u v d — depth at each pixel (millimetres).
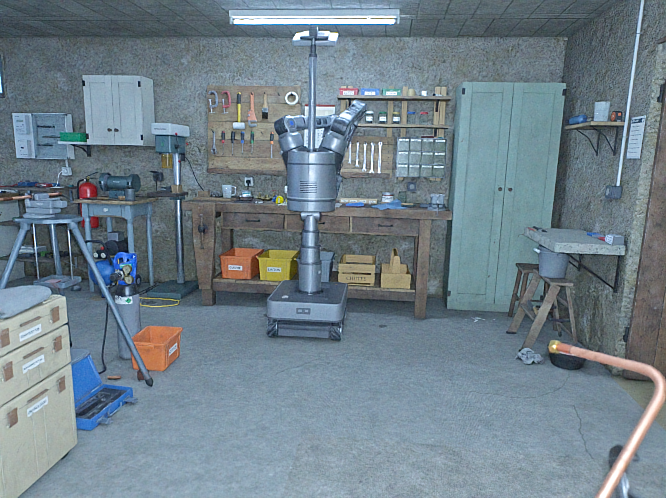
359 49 4329
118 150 4743
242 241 4773
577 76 3858
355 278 4109
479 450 2210
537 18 3621
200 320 3857
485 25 3840
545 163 3965
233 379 2851
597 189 3389
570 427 2423
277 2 3402
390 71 4334
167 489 1900
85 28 4248
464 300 4238
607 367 3115
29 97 4745
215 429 2325
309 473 2018
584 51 3729
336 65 4373
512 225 4084
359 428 2365
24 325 1751
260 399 2624
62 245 4992
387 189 4538
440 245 4568
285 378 2881
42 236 4999
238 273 4224
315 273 3617
